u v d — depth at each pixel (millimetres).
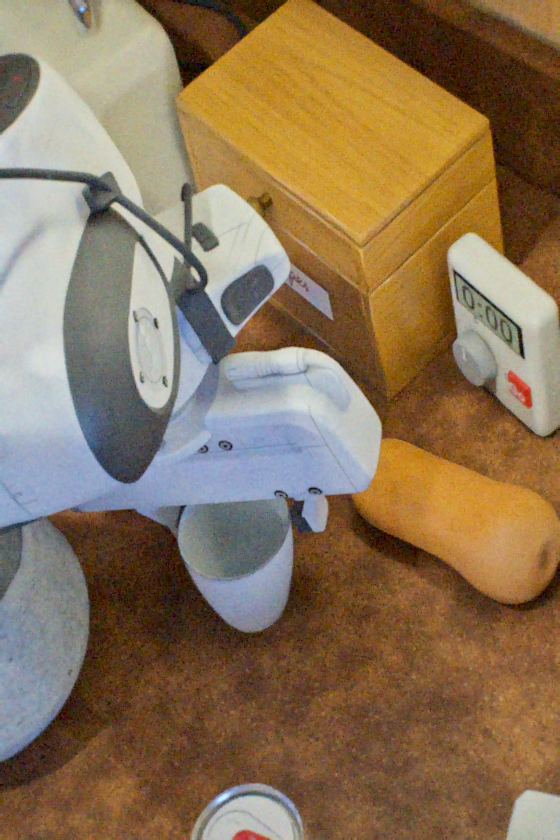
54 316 771
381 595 1058
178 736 1031
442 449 1109
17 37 1167
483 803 970
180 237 929
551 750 980
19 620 959
